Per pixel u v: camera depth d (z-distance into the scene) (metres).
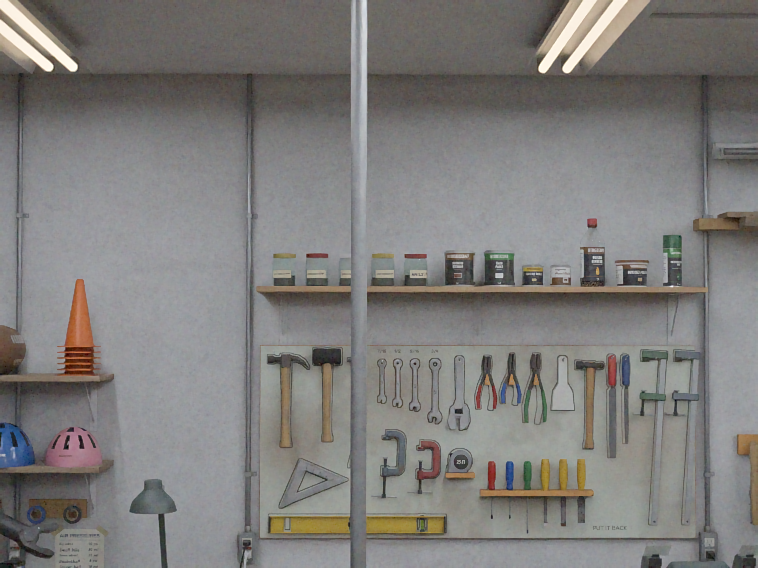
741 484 5.260
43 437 5.239
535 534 5.228
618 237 5.283
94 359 5.250
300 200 5.275
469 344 5.265
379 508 5.225
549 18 4.328
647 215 5.286
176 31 4.524
